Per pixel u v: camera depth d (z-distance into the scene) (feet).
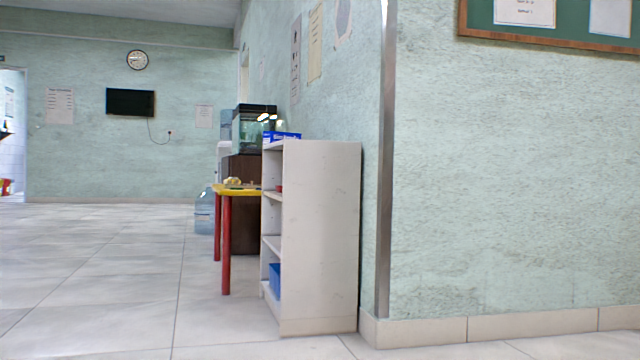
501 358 5.226
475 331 5.699
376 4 5.611
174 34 25.741
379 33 5.505
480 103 5.660
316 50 8.336
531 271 5.924
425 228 5.518
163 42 25.604
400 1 5.348
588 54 6.052
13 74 32.007
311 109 8.635
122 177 25.266
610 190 6.211
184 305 6.943
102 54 24.826
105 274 8.797
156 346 5.340
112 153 25.100
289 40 10.756
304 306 5.738
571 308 6.103
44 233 13.776
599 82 6.111
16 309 6.569
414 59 5.416
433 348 5.475
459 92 5.581
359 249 6.044
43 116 24.186
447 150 5.562
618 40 6.114
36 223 16.028
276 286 6.472
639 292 6.392
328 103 7.548
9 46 23.691
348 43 6.613
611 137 6.189
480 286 5.736
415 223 5.482
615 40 6.102
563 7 5.875
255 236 11.150
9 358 4.920
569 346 5.640
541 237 5.948
